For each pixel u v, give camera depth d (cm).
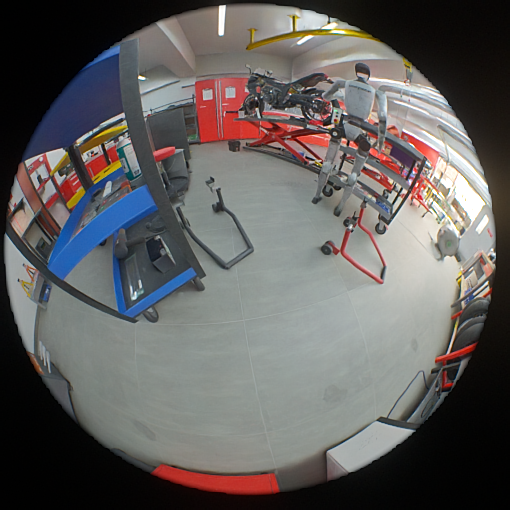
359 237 90.1
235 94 210.0
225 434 20.7
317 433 17.1
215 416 27.5
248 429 23.4
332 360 42.8
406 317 46.2
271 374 41.9
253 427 24.2
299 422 24.2
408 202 173.7
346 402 26.1
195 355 46.0
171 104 210.6
